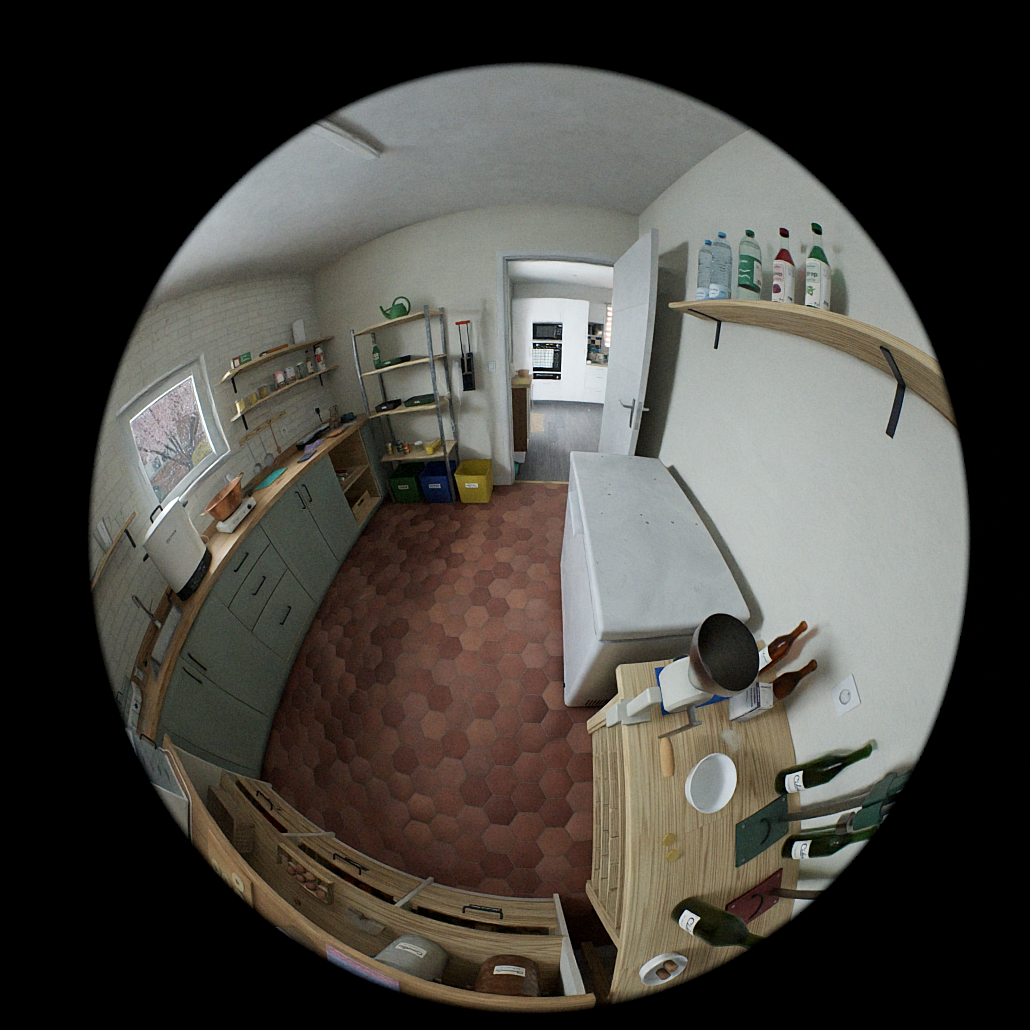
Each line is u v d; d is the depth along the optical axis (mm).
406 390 1977
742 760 323
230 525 741
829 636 288
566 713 1119
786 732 320
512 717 1109
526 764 935
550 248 1175
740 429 680
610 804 555
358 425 1797
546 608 1586
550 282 3595
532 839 653
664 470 1140
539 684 1238
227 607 641
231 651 612
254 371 883
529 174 533
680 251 663
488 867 532
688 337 891
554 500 2421
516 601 1626
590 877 476
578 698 990
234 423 842
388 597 1621
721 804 239
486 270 1311
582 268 2540
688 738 407
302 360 1365
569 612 1176
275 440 1289
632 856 231
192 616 382
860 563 217
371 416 1807
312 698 1014
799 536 440
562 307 3617
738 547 737
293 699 966
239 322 528
